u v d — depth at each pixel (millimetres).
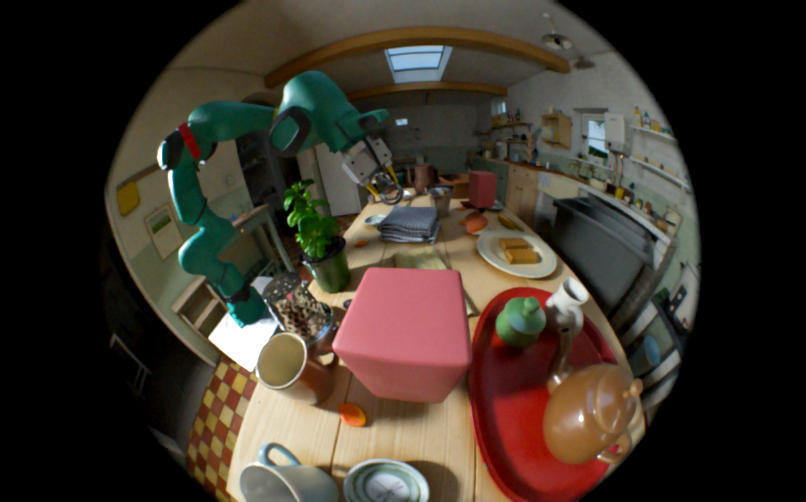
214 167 858
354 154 279
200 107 117
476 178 531
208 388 591
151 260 359
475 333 243
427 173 896
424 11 448
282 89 1358
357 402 189
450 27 659
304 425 152
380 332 92
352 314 104
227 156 970
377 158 303
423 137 4777
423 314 100
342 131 235
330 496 56
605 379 60
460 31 676
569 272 327
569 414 69
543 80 1087
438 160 5179
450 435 139
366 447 134
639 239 248
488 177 515
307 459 107
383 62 1507
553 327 208
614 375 54
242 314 471
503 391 171
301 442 128
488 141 3249
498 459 92
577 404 69
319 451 122
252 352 396
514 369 193
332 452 124
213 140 191
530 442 95
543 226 1784
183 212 240
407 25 683
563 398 90
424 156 5152
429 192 617
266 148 2656
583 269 461
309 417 164
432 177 921
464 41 785
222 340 416
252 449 91
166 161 114
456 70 1749
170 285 525
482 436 119
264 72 874
